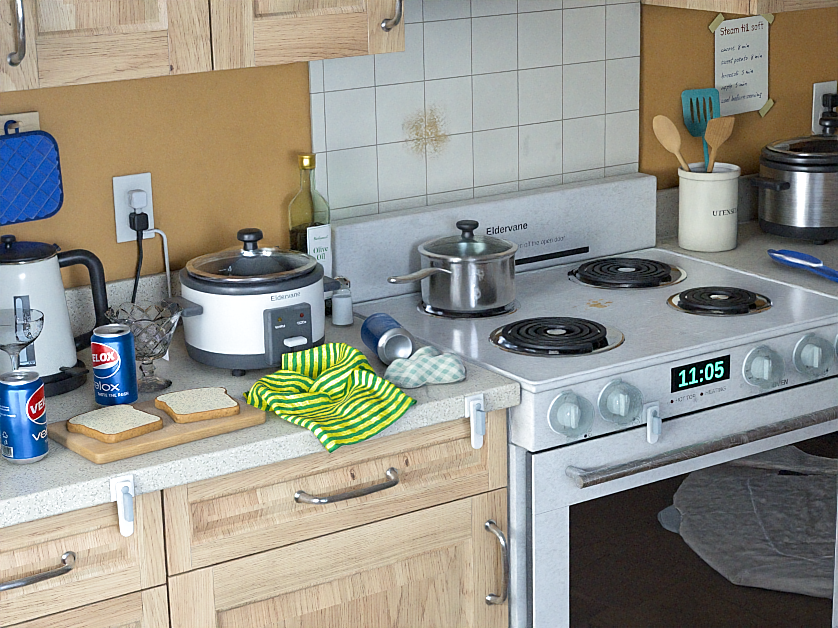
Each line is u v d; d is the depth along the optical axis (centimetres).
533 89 344.9
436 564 280.6
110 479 240.4
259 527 260.1
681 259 352.8
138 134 301.7
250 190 316.0
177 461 246.2
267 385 267.9
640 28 357.6
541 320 307.1
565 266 349.1
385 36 285.8
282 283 280.0
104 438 248.9
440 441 275.3
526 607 290.9
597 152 357.1
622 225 356.3
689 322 308.6
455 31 332.0
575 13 346.6
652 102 363.5
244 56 272.6
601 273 338.0
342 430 258.9
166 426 255.4
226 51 270.7
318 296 286.5
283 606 266.0
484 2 334.2
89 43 258.3
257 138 314.6
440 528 278.9
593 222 351.9
